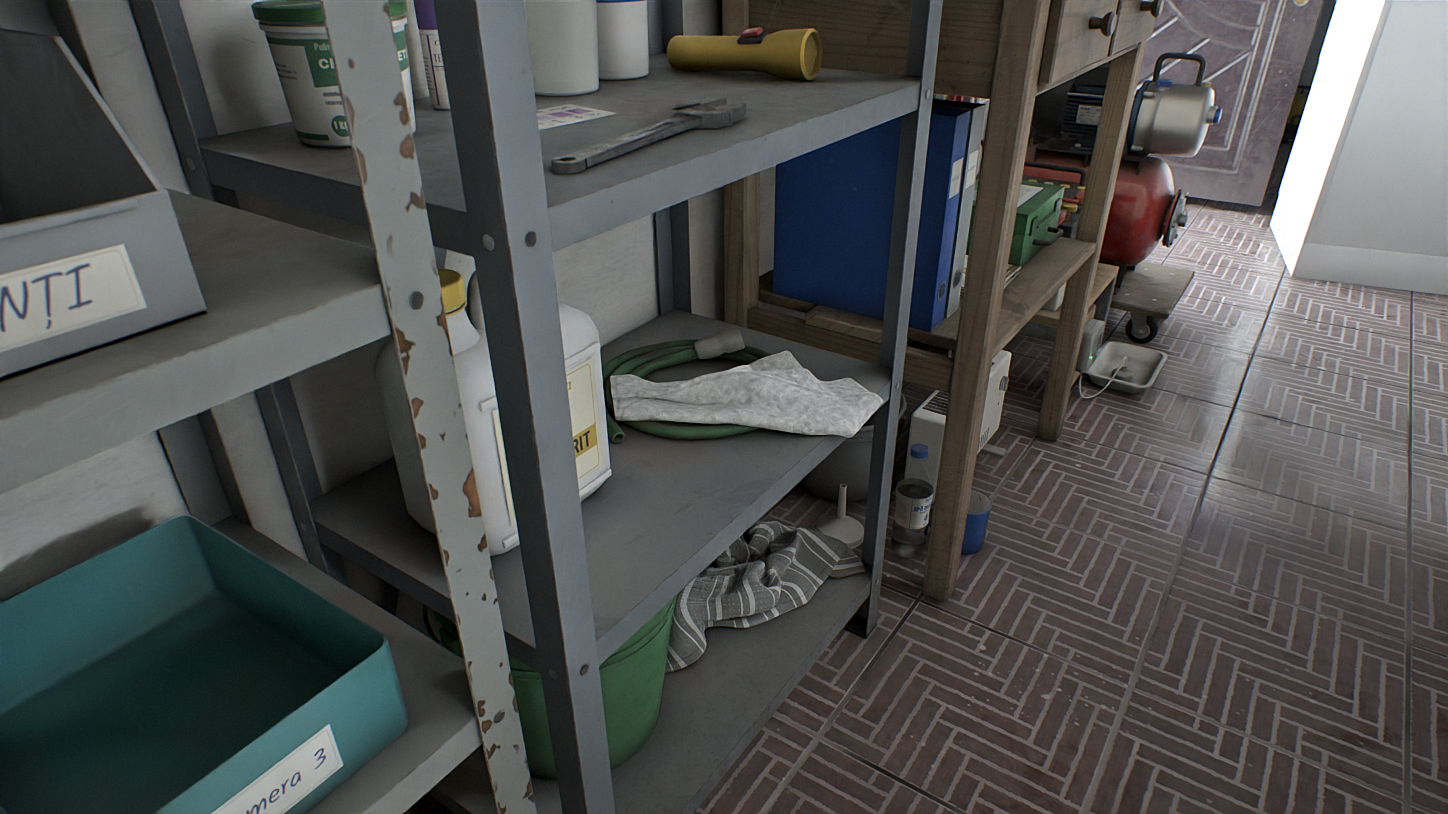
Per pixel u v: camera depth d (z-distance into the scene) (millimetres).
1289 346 2334
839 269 1367
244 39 752
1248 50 3147
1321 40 4409
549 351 592
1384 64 2447
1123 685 1308
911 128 1038
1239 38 3144
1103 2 1172
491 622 619
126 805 573
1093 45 1191
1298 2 3003
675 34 1171
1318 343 2350
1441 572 1529
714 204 1408
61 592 654
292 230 550
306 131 700
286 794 547
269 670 676
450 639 904
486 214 535
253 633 711
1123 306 2276
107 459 755
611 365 1174
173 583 726
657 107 851
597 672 757
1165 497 1730
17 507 709
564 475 643
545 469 623
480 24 473
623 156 676
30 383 369
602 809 833
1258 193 3310
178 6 698
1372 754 1198
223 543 694
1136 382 2153
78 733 624
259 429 864
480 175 523
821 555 1350
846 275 1364
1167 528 1643
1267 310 2548
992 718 1255
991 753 1202
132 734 623
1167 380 2166
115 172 421
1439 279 2634
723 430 1028
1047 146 2337
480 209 536
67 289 381
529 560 678
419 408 511
